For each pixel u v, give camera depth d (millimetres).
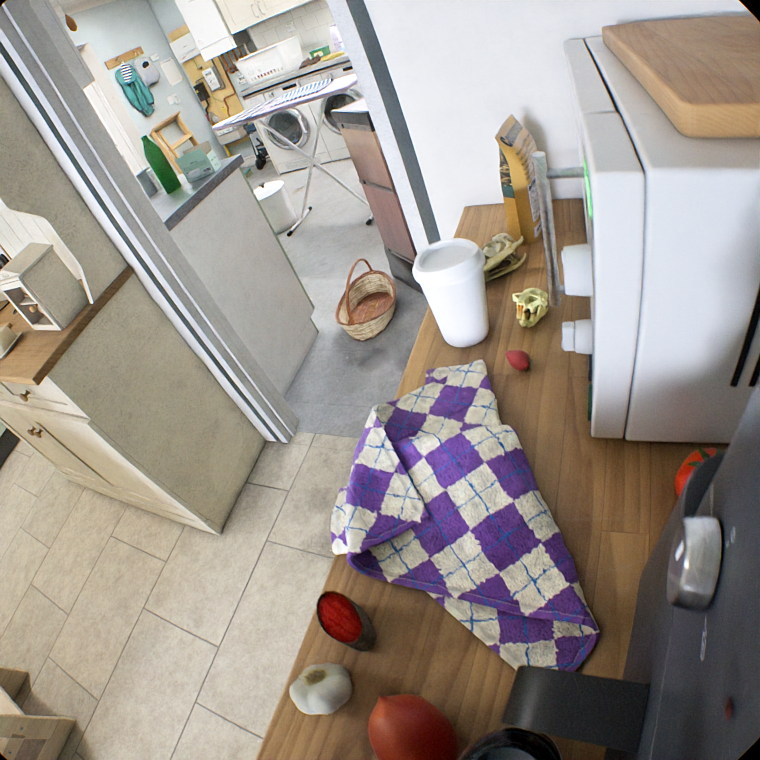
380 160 1667
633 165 215
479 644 320
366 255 2582
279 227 3175
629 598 302
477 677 303
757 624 79
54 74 812
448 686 304
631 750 144
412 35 573
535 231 630
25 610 1589
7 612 1608
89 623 1464
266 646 1247
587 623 287
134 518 1775
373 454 446
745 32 293
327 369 2016
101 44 3163
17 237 1273
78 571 1662
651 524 334
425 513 387
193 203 1463
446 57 587
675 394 317
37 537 1886
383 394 1807
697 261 231
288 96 2495
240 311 1722
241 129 4448
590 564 333
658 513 338
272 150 4027
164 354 1364
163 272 1221
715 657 94
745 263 218
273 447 1803
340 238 2833
